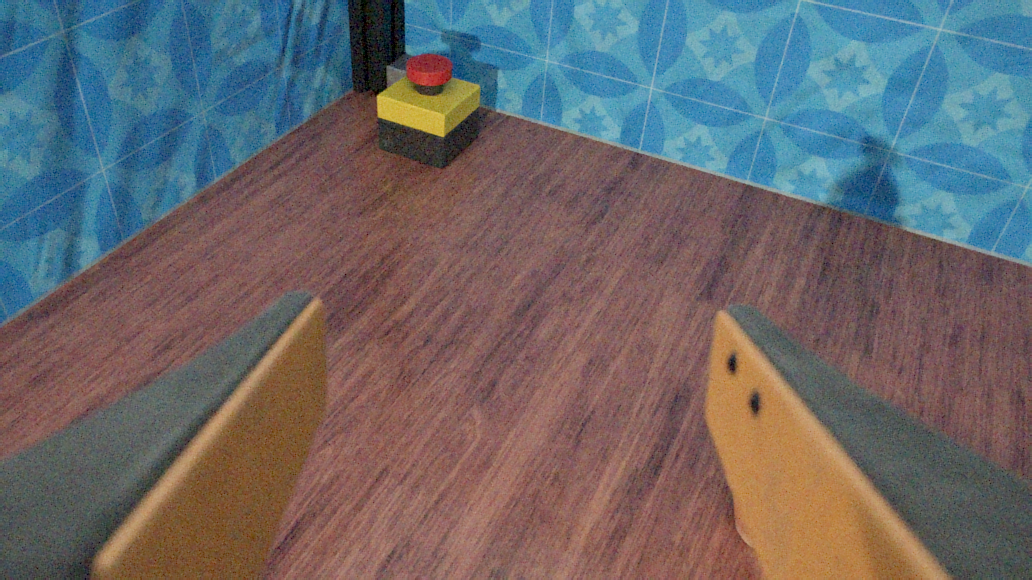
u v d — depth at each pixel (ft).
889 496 0.184
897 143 2.182
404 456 1.610
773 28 2.162
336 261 2.063
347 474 1.570
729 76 2.288
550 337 1.892
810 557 0.215
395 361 1.807
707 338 1.917
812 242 2.234
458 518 1.508
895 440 0.205
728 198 2.380
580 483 1.583
